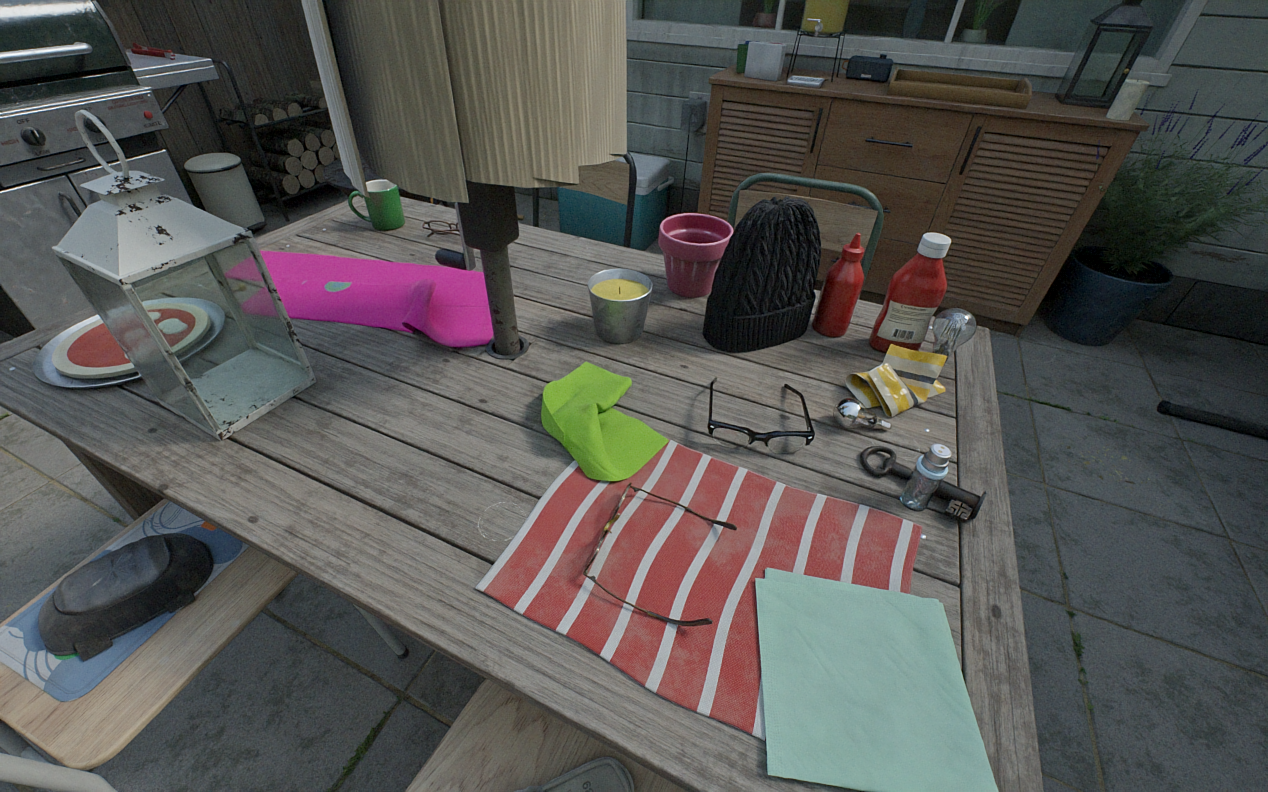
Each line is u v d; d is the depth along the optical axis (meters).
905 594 0.573
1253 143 1.981
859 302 1.060
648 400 0.819
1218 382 2.087
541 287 1.081
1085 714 1.164
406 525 0.636
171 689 0.753
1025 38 2.203
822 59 2.401
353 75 0.553
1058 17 2.114
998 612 0.566
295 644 1.246
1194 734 1.139
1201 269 2.249
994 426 0.789
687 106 2.760
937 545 0.629
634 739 0.469
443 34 0.512
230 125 2.995
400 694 1.173
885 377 0.799
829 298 0.921
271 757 1.074
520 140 0.580
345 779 1.052
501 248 0.776
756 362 0.903
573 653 0.525
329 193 3.444
